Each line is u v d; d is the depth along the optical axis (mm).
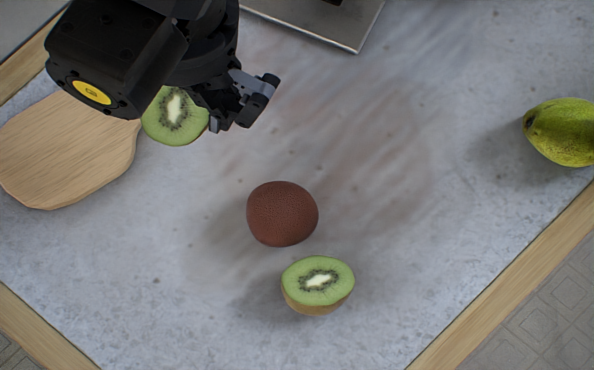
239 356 924
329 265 914
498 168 958
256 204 904
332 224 947
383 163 958
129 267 939
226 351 924
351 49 969
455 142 962
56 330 929
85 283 936
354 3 977
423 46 980
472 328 930
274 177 955
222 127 821
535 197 953
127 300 933
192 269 938
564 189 954
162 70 608
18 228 945
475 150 961
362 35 971
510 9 988
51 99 952
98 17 578
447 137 963
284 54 978
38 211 948
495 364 1733
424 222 948
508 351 1738
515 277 939
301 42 980
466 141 963
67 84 619
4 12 985
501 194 953
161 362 922
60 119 948
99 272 938
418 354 925
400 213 949
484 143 962
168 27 594
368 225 946
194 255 940
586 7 989
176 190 952
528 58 978
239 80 733
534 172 957
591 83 974
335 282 902
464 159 959
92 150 943
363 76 974
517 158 960
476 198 952
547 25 985
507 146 962
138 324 929
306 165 957
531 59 978
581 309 1752
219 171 956
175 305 932
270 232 903
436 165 958
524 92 972
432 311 932
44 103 951
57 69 603
